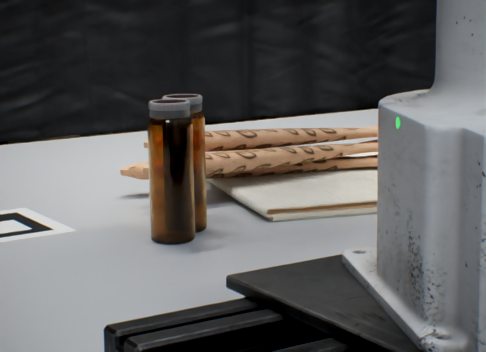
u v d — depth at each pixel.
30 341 0.484
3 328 0.502
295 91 1.241
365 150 0.832
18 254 0.635
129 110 1.131
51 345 0.478
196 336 0.399
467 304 0.351
